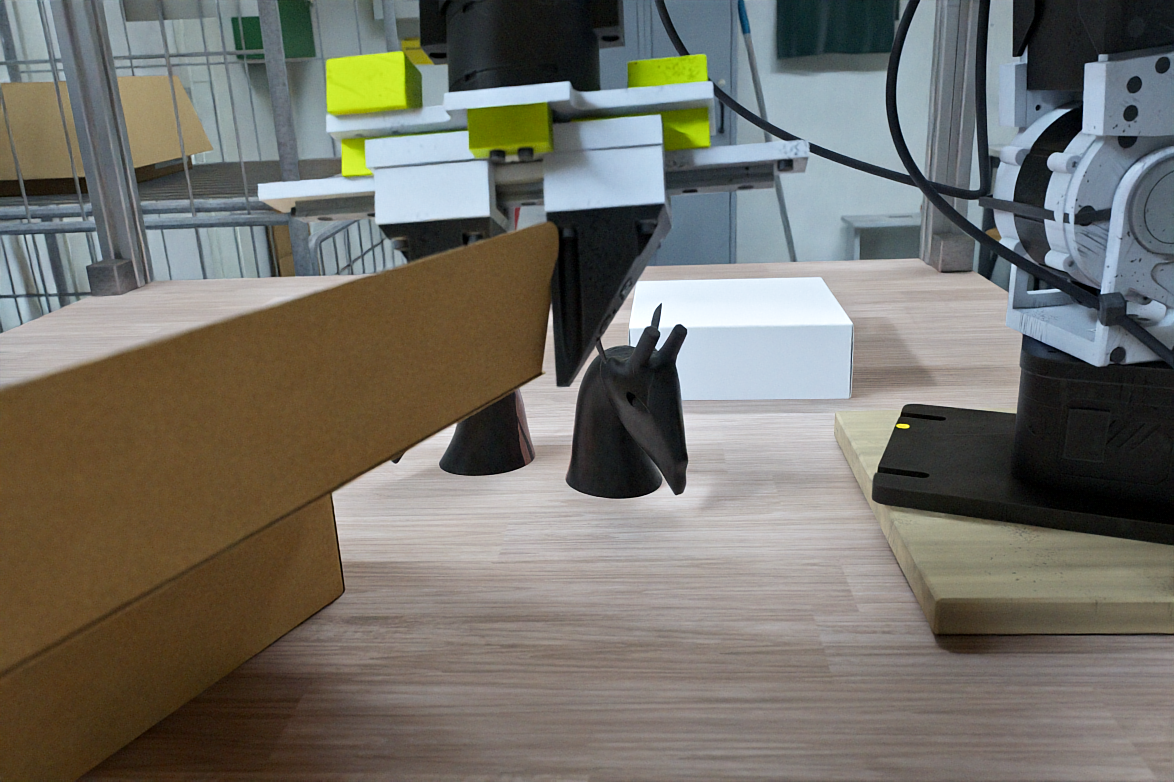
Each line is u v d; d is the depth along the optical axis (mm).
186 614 370
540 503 536
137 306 1057
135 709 355
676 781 325
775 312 698
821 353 670
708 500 531
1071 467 456
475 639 411
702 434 625
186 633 371
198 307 1040
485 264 298
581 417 546
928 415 565
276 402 233
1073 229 412
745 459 583
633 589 445
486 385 323
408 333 273
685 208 3293
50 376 176
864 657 387
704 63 355
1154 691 359
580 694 372
